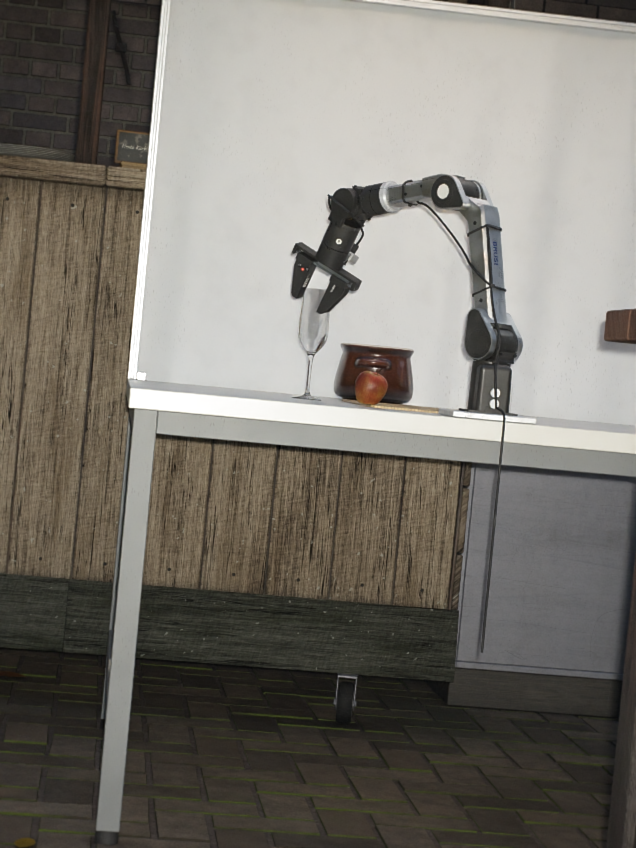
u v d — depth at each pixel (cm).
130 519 325.5
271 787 383.0
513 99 437.3
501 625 500.3
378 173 434.6
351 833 351.2
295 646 451.1
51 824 337.2
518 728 478.3
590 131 439.9
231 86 429.8
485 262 337.3
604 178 440.0
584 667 503.1
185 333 430.6
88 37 444.2
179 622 448.4
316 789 385.1
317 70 432.9
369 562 455.1
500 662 500.6
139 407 323.9
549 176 438.3
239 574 451.9
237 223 431.6
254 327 433.4
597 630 503.1
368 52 433.3
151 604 448.0
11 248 443.4
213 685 497.3
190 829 342.6
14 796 354.8
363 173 434.0
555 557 501.2
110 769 326.7
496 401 330.6
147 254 426.6
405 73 434.4
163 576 449.8
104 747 326.4
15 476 447.0
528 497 499.8
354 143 433.5
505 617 500.3
